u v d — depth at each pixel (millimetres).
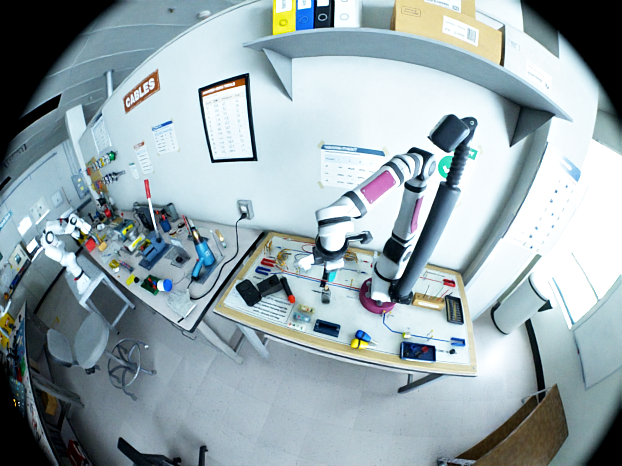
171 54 408
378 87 495
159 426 831
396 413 1075
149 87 548
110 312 1466
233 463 777
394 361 620
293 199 973
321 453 893
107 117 682
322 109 614
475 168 572
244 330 953
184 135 808
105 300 1568
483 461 434
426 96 459
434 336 679
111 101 569
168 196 1220
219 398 1116
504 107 340
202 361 1307
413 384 985
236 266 987
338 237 324
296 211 1023
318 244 389
